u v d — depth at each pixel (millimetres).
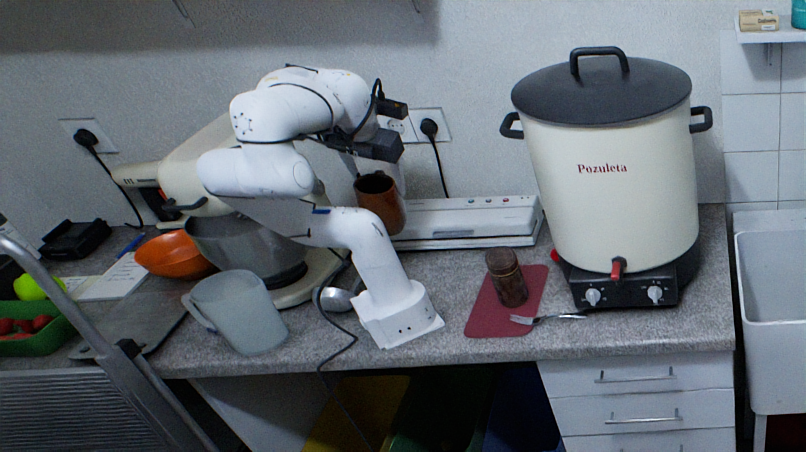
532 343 1357
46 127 1521
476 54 1476
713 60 1528
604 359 1420
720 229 1687
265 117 971
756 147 1685
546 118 1134
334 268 1519
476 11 1414
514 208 1625
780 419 2166
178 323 1398
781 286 1842
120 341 1251
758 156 1704
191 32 1403
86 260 1591
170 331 1376
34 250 1534
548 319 1416
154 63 1441
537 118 1143
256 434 1564
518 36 1456
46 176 1603
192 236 1301
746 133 1656
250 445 1554
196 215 1272
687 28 1471
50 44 1399
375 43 1445
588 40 1472
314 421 1788
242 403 1524
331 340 1366
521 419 2064
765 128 1651
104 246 1637
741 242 1730
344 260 1259
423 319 1369
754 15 1351
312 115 1054
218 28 1401
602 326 1397
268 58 1450
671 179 1274
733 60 1526
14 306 1388
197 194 1231
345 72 1157
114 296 1469
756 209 1817
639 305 1412
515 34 1452
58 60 1423
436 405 1985
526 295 1457
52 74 1442
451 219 1587
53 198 1645
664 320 1411
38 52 1409
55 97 1476
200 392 1419
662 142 1209
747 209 1815
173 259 1552
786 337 1468
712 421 1597
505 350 1347
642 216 1281
